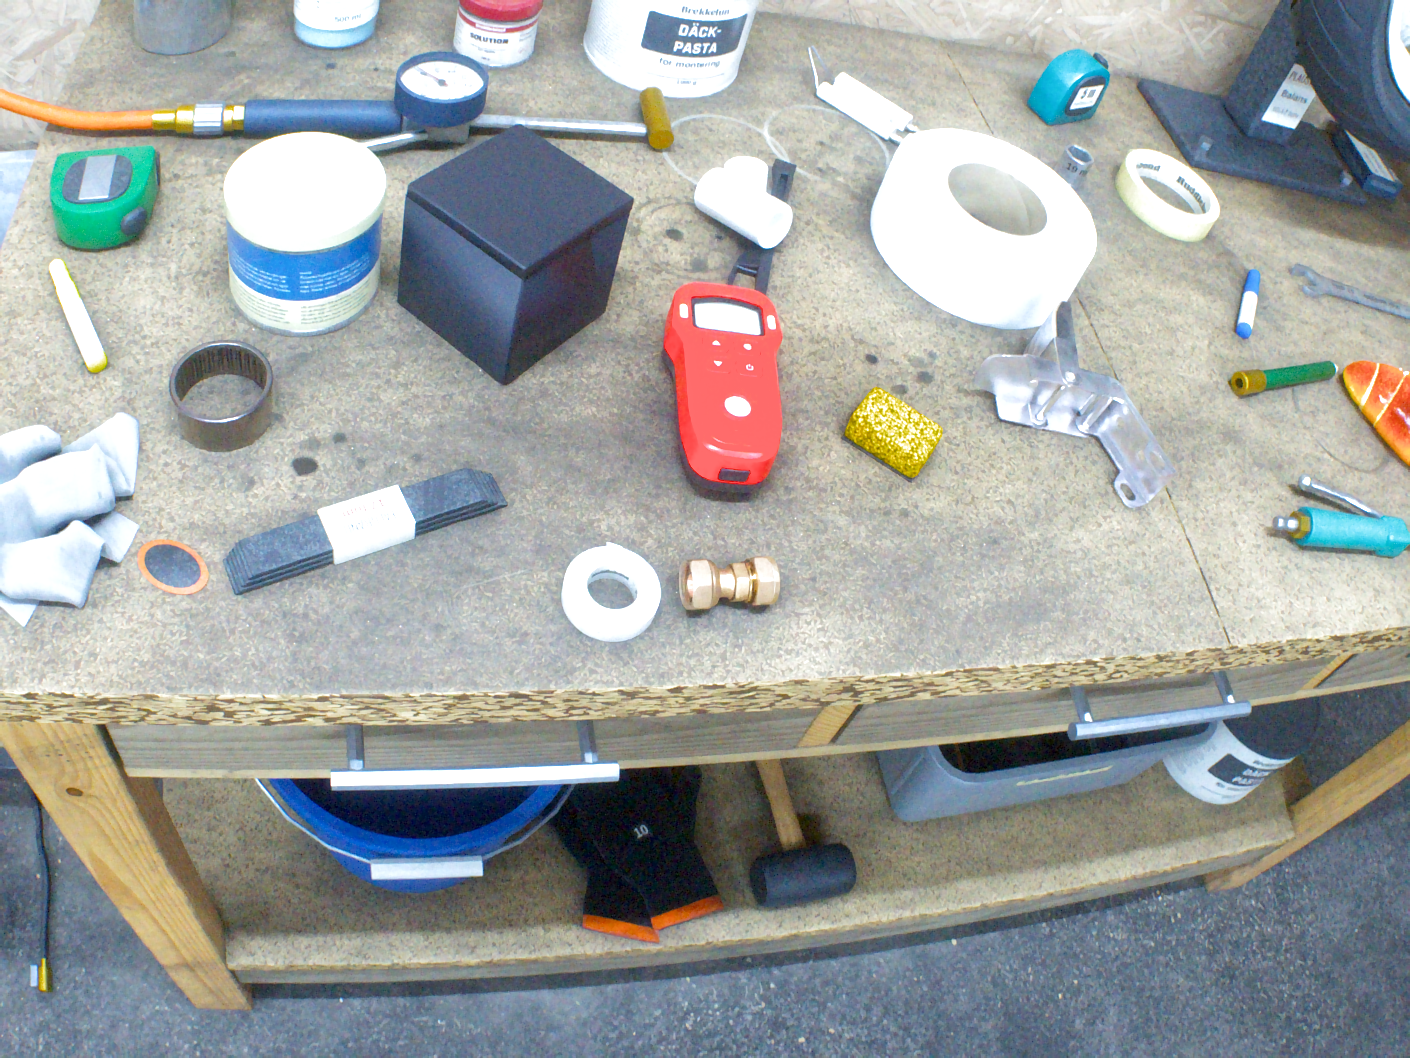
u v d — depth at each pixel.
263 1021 1.186
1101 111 1.028
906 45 1.004
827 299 0.766
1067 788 1.318
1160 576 0.695
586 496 0.629
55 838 1.235
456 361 0.662
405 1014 1.238
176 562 0.543
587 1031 1.279
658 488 0.643
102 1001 1.139
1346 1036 1.461
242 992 1.116
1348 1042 1.456
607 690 0.567
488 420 0.643
